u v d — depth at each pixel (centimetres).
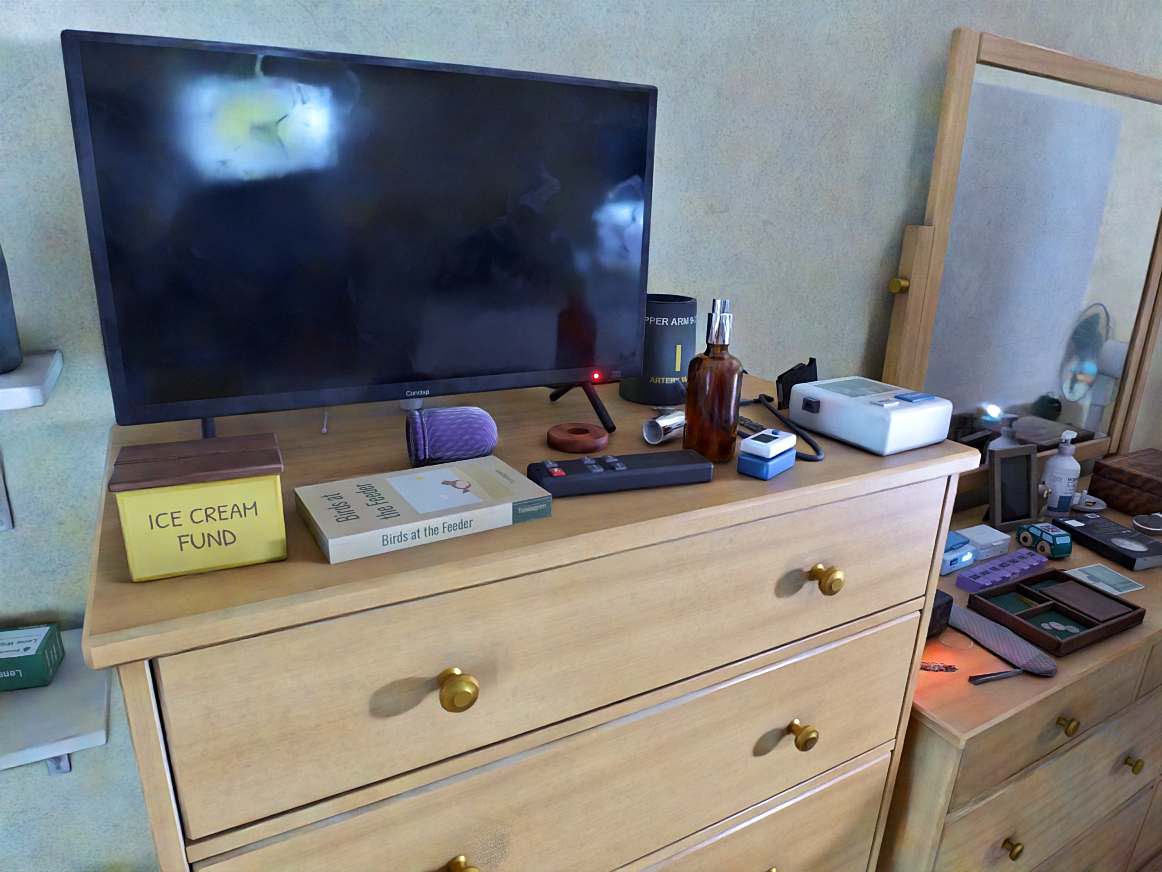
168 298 64.8
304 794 54.3
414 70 68.6
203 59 60.9
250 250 66.7
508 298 79.4
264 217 66.5
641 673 67.8
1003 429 162.5
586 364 86.1
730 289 123.4
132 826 99.3
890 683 89.5
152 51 59.1
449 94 70.7
